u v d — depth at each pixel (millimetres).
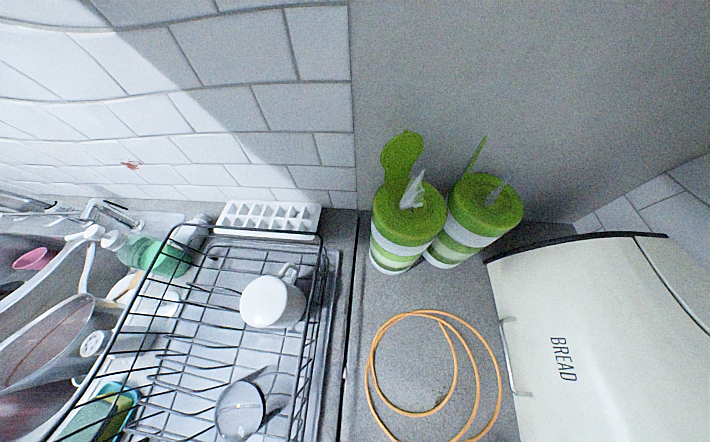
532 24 157
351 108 255
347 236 452
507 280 343
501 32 168
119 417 247
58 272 403
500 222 237
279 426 267
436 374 310
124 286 492
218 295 374
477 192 271
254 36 182
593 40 158
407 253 273
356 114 267
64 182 455
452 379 305
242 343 329
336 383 304
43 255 491
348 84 227
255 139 309
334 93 237
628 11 139
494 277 376
